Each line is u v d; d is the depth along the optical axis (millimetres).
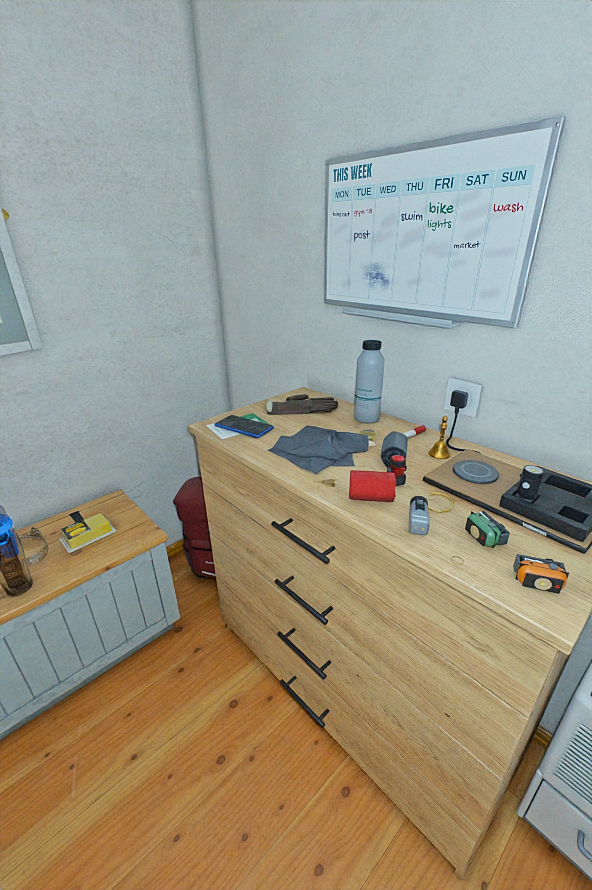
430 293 974
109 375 1438
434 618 693
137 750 1177
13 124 1062
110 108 1192
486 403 973
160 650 1460
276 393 1563
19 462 1331
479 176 820
